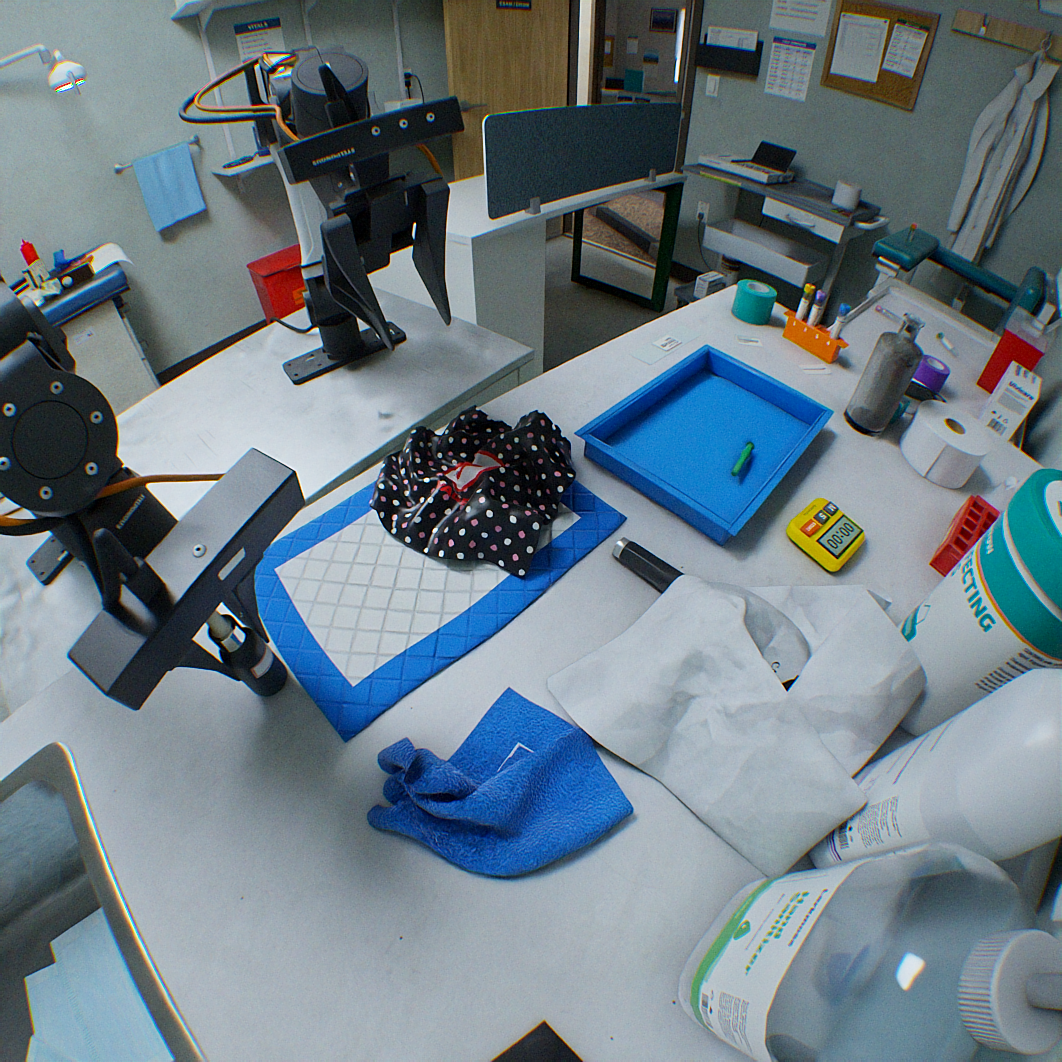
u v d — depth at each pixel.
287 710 0.351
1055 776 0.126
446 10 1.714
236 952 0.246
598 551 0.435
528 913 0.271
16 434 0.141
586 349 2.288
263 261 2.082
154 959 0.235
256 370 0.760
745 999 0.159
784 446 0.515
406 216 0.355
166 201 1.642
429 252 0.373
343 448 0.629
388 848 0.295
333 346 0.729
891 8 1.109
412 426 0.653
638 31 5.694
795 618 0.389
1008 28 0.872
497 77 2.136
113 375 1.524
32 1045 0.261
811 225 1.627
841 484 0.485
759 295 0.650
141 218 1.663
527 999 0.238
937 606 0.285
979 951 0.088
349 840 0.297
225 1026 0.216
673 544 0.439
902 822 0.195
